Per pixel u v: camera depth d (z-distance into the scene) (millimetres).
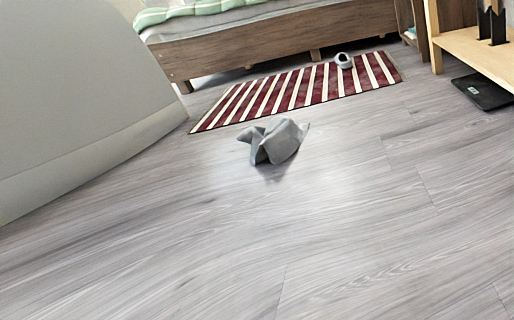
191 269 447
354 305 362
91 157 764
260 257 449
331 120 979
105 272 486
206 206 581
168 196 630
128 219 585
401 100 1077
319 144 835
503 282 372
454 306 349
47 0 775
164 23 1275
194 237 505
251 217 543
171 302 410
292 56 1944
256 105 1155
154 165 771
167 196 631
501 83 714
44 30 753
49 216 656
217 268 439
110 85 827
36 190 694
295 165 735
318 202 592
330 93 1205
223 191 628
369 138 847
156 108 946
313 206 579
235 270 431
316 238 490
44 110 717
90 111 777
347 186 645
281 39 1563
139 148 864
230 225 523
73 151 740
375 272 414
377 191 622
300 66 1674
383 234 498
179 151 832
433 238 479
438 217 530
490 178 622
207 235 505
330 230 511
